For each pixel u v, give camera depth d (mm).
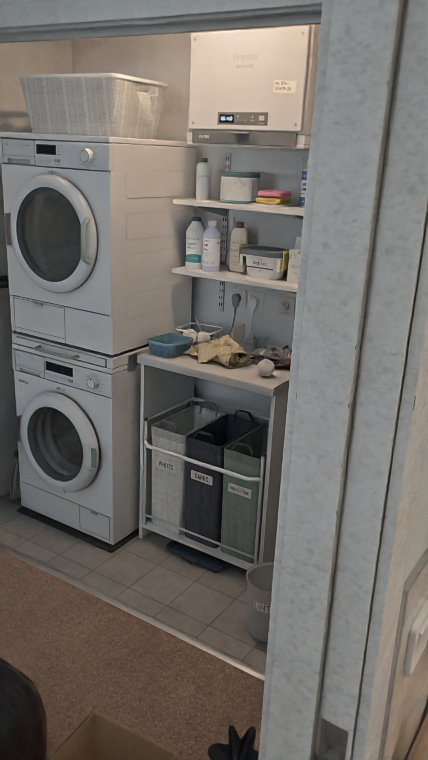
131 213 2663
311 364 680
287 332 2994
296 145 2459
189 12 1872
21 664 2366
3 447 3418
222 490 2864
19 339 3028
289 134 2453
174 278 2997
